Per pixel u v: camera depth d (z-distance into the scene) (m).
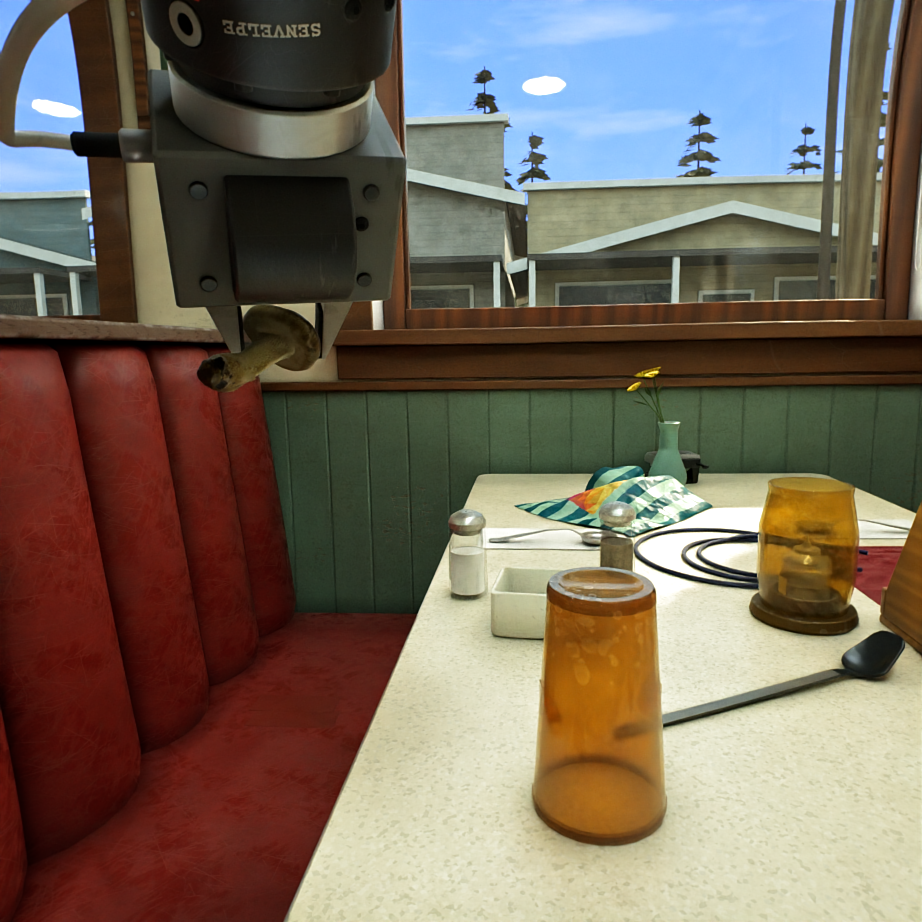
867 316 1.464
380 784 0.403
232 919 0.656
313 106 0.220
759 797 0.385
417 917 0.305
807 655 0.563
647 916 0.304
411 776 0.410
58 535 0.763
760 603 0.648
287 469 1.501
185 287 0.255
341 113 0.226
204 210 0.235
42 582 0.739
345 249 0.241
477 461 1.467
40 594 0.737
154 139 0.220
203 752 0.938
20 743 0.728
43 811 0.744
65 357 0.857
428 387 1.440
